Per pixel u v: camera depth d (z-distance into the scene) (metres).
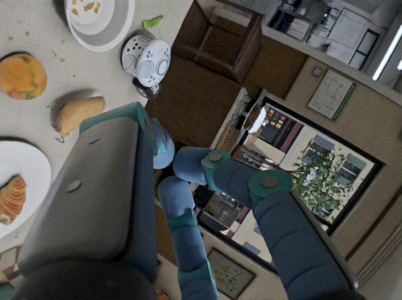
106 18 0.375
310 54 1.929
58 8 0.310
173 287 2.804
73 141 0.511
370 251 2.005
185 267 0.092
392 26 4.001
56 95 0.402
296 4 4.455
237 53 1.384
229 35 2.130
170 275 2.788
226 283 2.539
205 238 2.550
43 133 0.420
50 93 0.387
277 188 0.067
